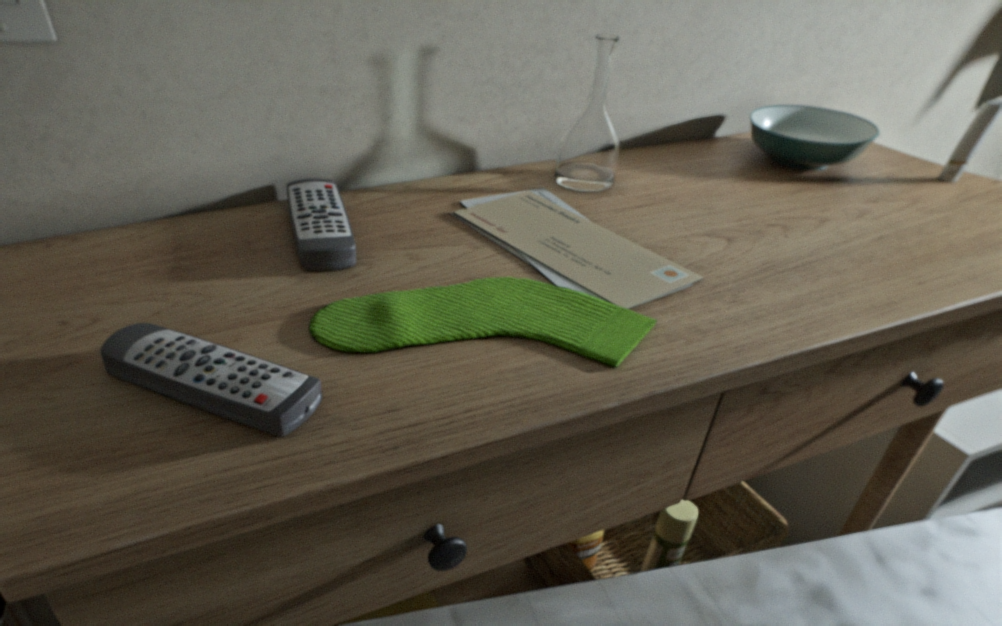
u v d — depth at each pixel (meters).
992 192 0.858
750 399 0.645
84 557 0.423
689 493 0.704
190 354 0.532
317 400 0.523
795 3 0.920
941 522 0.589
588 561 1.185
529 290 0.655
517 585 1.209
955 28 1.065
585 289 0.663
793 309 0.652
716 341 0.609
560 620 0.508
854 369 0.689
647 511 0.692
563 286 0.666
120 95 0.671
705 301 0.658
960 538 0.576
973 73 1.137
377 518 0.533
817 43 0.973
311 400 0.513
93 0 0.622
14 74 0.630
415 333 0.594
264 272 0.675
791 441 0.724
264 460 0.486
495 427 0.519
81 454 0.485
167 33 0.656
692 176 0.879
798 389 0.668
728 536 1.220
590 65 0.853
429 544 0.580
